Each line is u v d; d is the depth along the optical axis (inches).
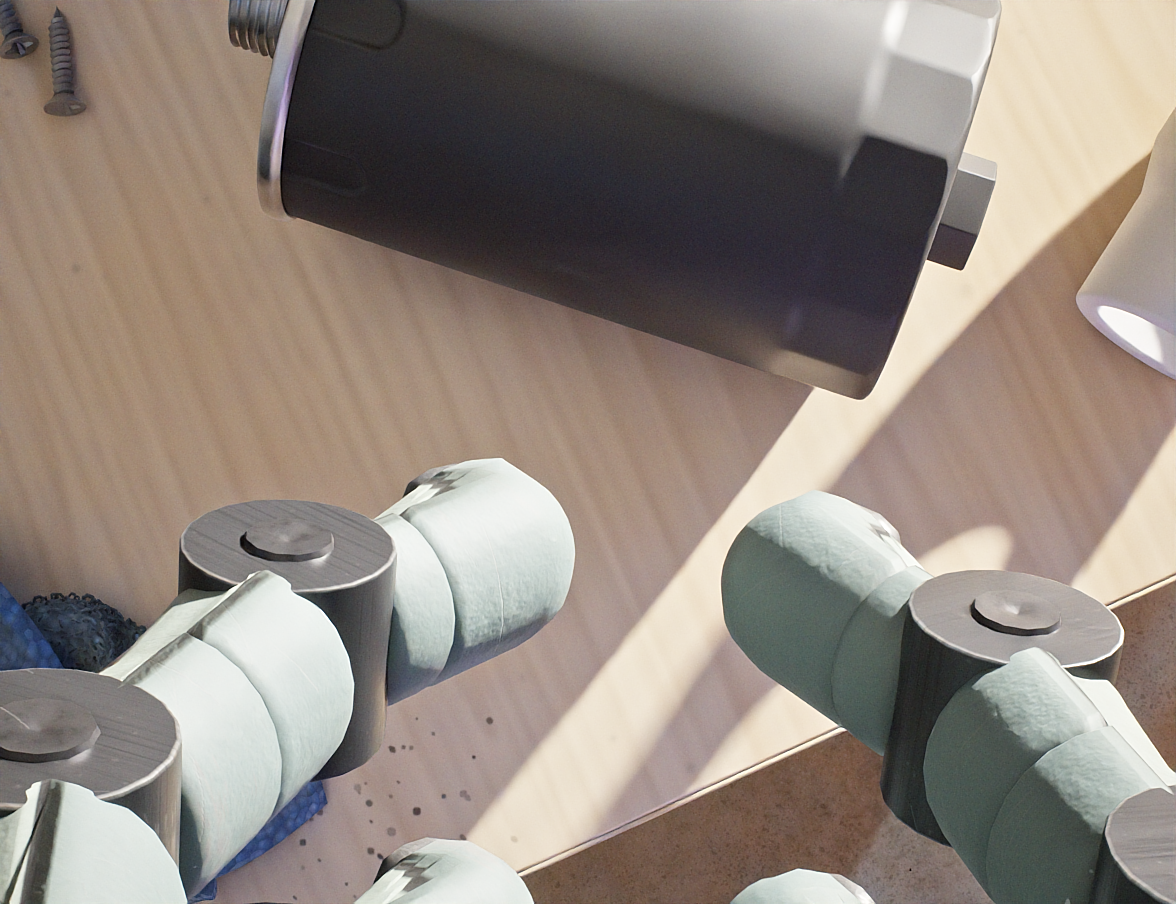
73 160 19.04
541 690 18.52
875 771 47.59
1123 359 18.65
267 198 16.95
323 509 7.49
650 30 15.93
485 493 7.77
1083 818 6.35
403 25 15.98
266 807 6.63
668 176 15.99
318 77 16.13
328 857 18.44
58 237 18.98
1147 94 18.85
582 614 18.57
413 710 18.54
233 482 18.75
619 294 16.71
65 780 5.88
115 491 18.77
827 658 7.53
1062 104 18.86
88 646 17.85
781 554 7.76
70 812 5.72
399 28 16.00
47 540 18.75
